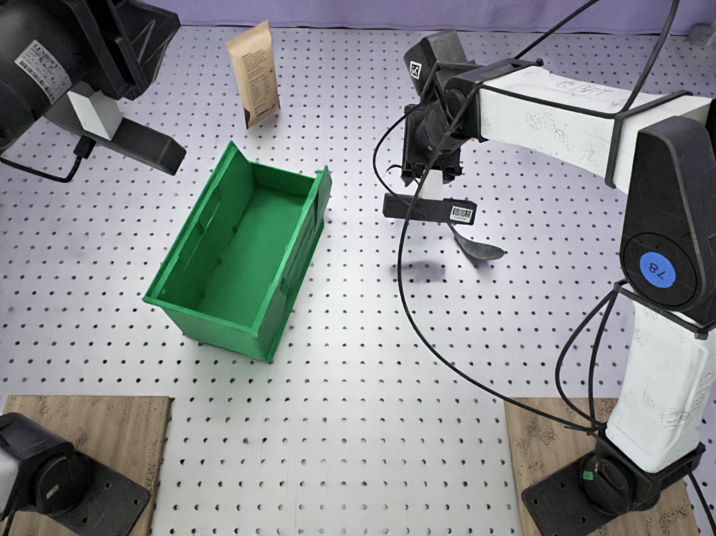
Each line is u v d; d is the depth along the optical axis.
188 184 0.781
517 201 0.781
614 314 0.693
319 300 0.692
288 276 0.598
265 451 0.597
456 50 0.520
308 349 0.658
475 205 0.635
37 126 0.831
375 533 0.558
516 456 0.588
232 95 0.875
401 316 0.684
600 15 0.949
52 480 0.463
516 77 0.430
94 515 0.540
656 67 0.937
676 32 0.978
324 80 0.899
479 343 0.668
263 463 0.601
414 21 0.953
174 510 0.565
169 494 0.572
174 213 0.755
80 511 0.541
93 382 0.631
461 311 0.690
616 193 0.794
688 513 0.564
